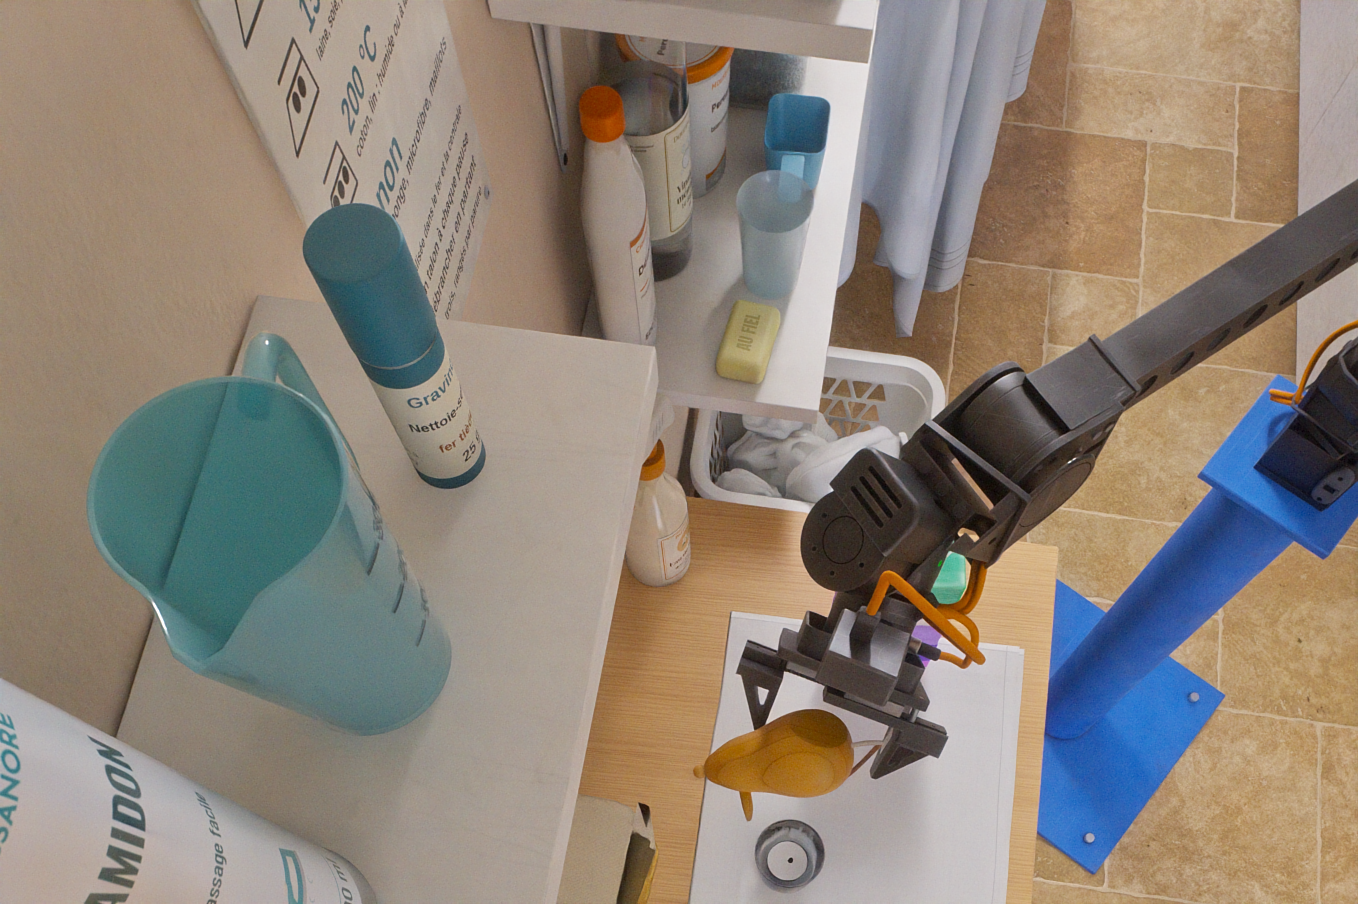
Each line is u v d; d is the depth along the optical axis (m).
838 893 0.844
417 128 0.487
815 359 0.859
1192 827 1.774
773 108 0.882
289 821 0.322
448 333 0.368
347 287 0.259
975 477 0.532
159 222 0.318
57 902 0.167
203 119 0.331
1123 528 1.921
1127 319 2.039
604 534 0.348
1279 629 1.870
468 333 0.368
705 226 0.893
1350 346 0.883
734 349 0.833
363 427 0.358
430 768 0.326
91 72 0.281
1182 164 2.137
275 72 0.364
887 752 0.615
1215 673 1.848
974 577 0.574
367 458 0.355
